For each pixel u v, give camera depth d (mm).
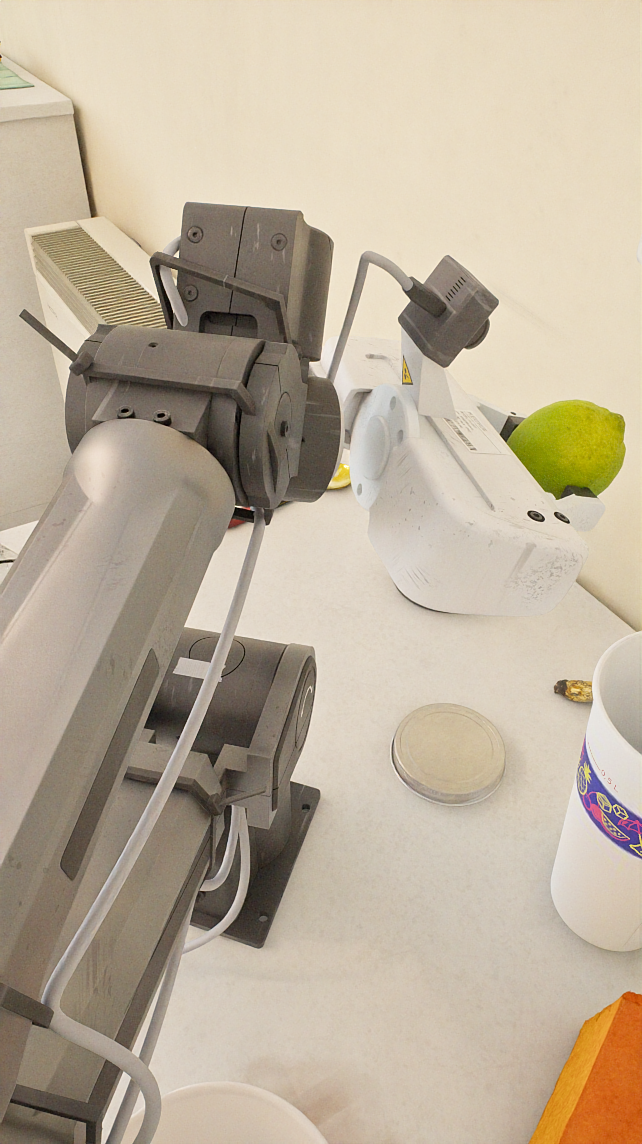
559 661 577
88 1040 200
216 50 904
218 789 321
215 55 910
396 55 645
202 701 257
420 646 587
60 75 1442
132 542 228
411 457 343
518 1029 395
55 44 1408
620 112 486
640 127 478
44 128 1395
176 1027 394
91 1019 236
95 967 247
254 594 627
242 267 313
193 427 249
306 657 378
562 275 569
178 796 307
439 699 550
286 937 427
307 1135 311
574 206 540
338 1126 364
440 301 338
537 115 542
